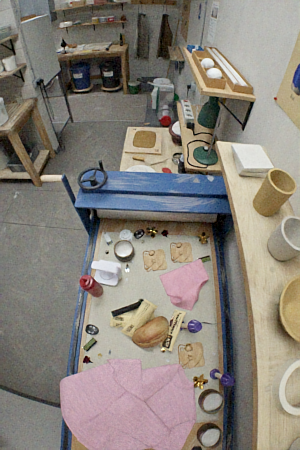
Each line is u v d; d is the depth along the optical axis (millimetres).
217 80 646
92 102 3416
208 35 1189
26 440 481
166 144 1456
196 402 525
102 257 881
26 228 1898
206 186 818
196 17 1505
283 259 367
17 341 1261
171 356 638
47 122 2179
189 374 594
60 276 1626
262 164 503
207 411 481
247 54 673
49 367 1171
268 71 544
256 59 609
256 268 376
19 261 1684
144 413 498
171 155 1385
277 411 205
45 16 1663
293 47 394
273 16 443
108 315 732
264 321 311
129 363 618
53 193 2169
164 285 808
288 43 411
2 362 1135
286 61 440
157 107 2083
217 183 861
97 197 813
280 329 298
